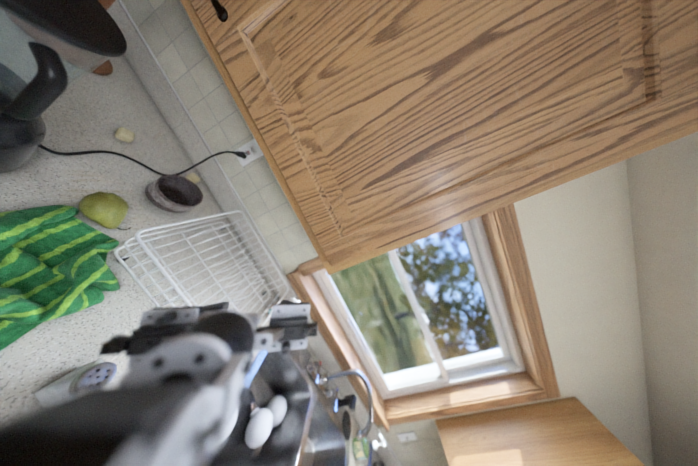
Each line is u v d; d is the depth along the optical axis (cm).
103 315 33.3
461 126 28.1
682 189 46.3
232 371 8.9
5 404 23.2
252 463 6.0
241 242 67.3
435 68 26.3
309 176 32.5
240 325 12.9
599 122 26.5
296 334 16.5
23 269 27.1
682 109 24.7
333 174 32.1
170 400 5.5
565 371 76.9
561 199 58.4
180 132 62.8
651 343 66.9
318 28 26.4
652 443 82.8
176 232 49.0
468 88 26.6
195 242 54.9
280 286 77.1
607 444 66.4
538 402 83.2
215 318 12.4
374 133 29.6
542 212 60.1
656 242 54.7
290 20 26.6
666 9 22.3
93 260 32.0
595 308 67.7
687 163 44.1
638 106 25.4
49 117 37.1
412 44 25.8
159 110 61.5
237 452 6.1
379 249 37.3
